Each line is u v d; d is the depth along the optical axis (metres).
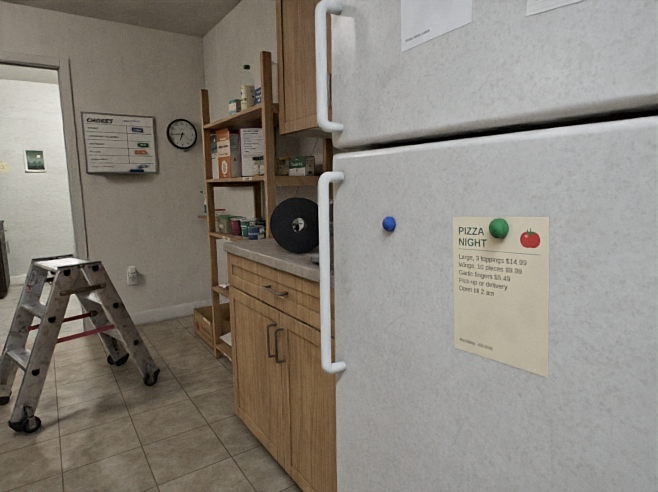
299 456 1.458
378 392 0.846
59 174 5.240
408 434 0.783
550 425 0.550
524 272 0.560
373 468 0.884
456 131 0.641
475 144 0.606
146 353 2.462
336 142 0.886
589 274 0.493
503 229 0.568
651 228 0.439
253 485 1.629
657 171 0.430
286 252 1.537
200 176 3.717
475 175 0.610
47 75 4.712
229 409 2.186
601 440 0.499
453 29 0.617
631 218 0.453
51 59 3.018
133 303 3.522
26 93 4.968
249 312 1.713
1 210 4.959
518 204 0.559
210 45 3.458
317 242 1.523
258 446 1.872
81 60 3.130
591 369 0.501
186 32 3.468
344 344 0.931
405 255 0.745
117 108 3.297
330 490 1.302
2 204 4.958
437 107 0.656
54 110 5.139
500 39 0.558
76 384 2.493
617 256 0.467
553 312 0.533
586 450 0.515
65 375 2.616
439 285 0.686
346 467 0.971
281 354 1.488
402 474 0.808
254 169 2.162
